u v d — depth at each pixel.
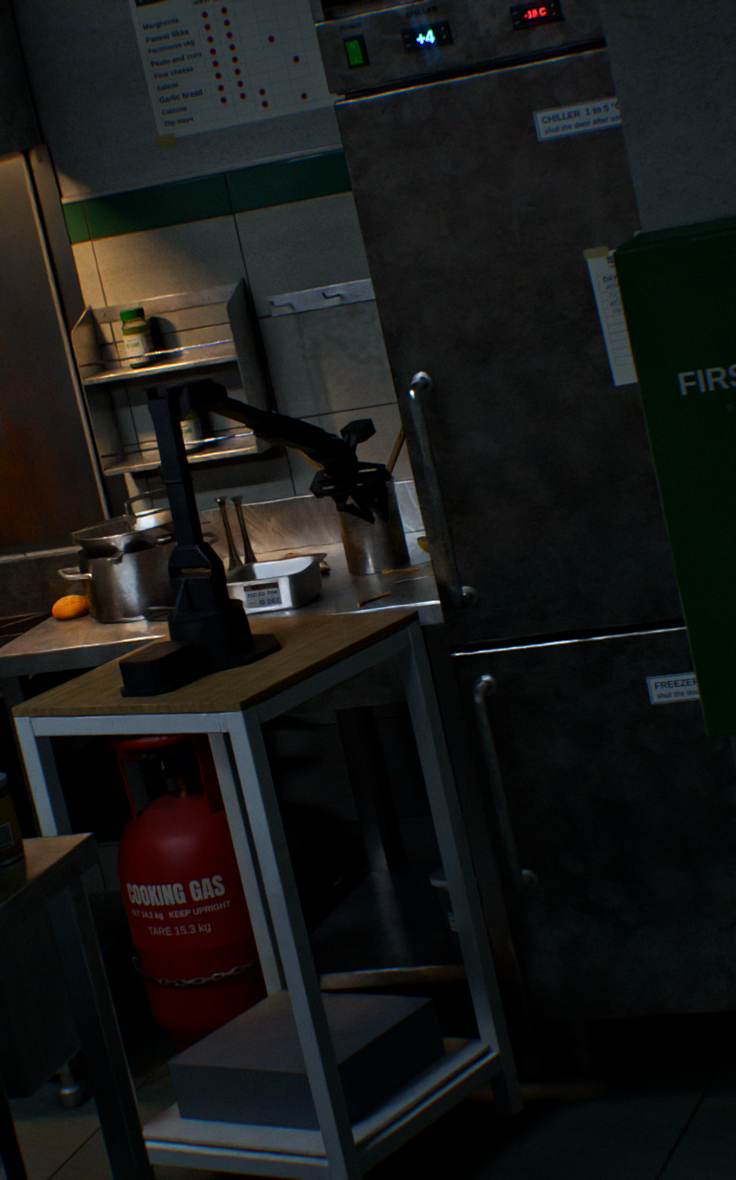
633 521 4.598
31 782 4.644
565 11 4.428
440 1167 4.737
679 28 2.568
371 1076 4.644
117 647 5.081
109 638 5.118
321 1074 4.440
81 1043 3.897
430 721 4.693
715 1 2.551
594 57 4.430
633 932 4.781
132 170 5.535
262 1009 4.909
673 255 2.508
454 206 4.572
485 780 4.808
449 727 4.909
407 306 4.644
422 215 4.595
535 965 4.862
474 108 4.519
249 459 5.594
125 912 5.741
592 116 4.454
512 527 4.676
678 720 4.657
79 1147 5.173
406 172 4.587
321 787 5.720
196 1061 4.732
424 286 4.625
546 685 4.725
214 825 5.312
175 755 5.367
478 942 4.765
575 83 4.451
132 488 5.702
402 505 5.473
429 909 5.345
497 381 4.621
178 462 4.578
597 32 4.418
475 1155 4.754
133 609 5.206
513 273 4.565
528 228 4.537
